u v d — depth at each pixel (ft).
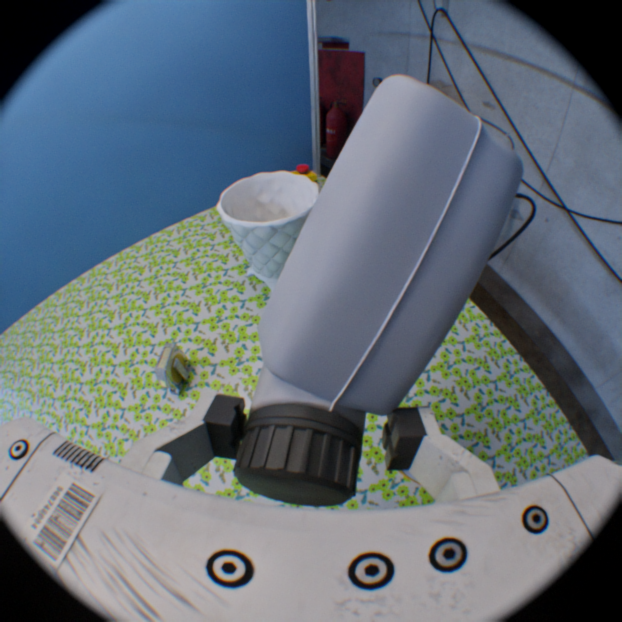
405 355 0.257
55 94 1.030
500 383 1.570
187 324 1.959
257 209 1.979
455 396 1.560
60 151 1.426
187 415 1.560
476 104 3.077
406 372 0.264
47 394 1.569
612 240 2.042
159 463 0.194
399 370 0.263
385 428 0.309
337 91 5.637
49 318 2.052
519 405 1.454
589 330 2.888
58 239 1.949
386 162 0.205
